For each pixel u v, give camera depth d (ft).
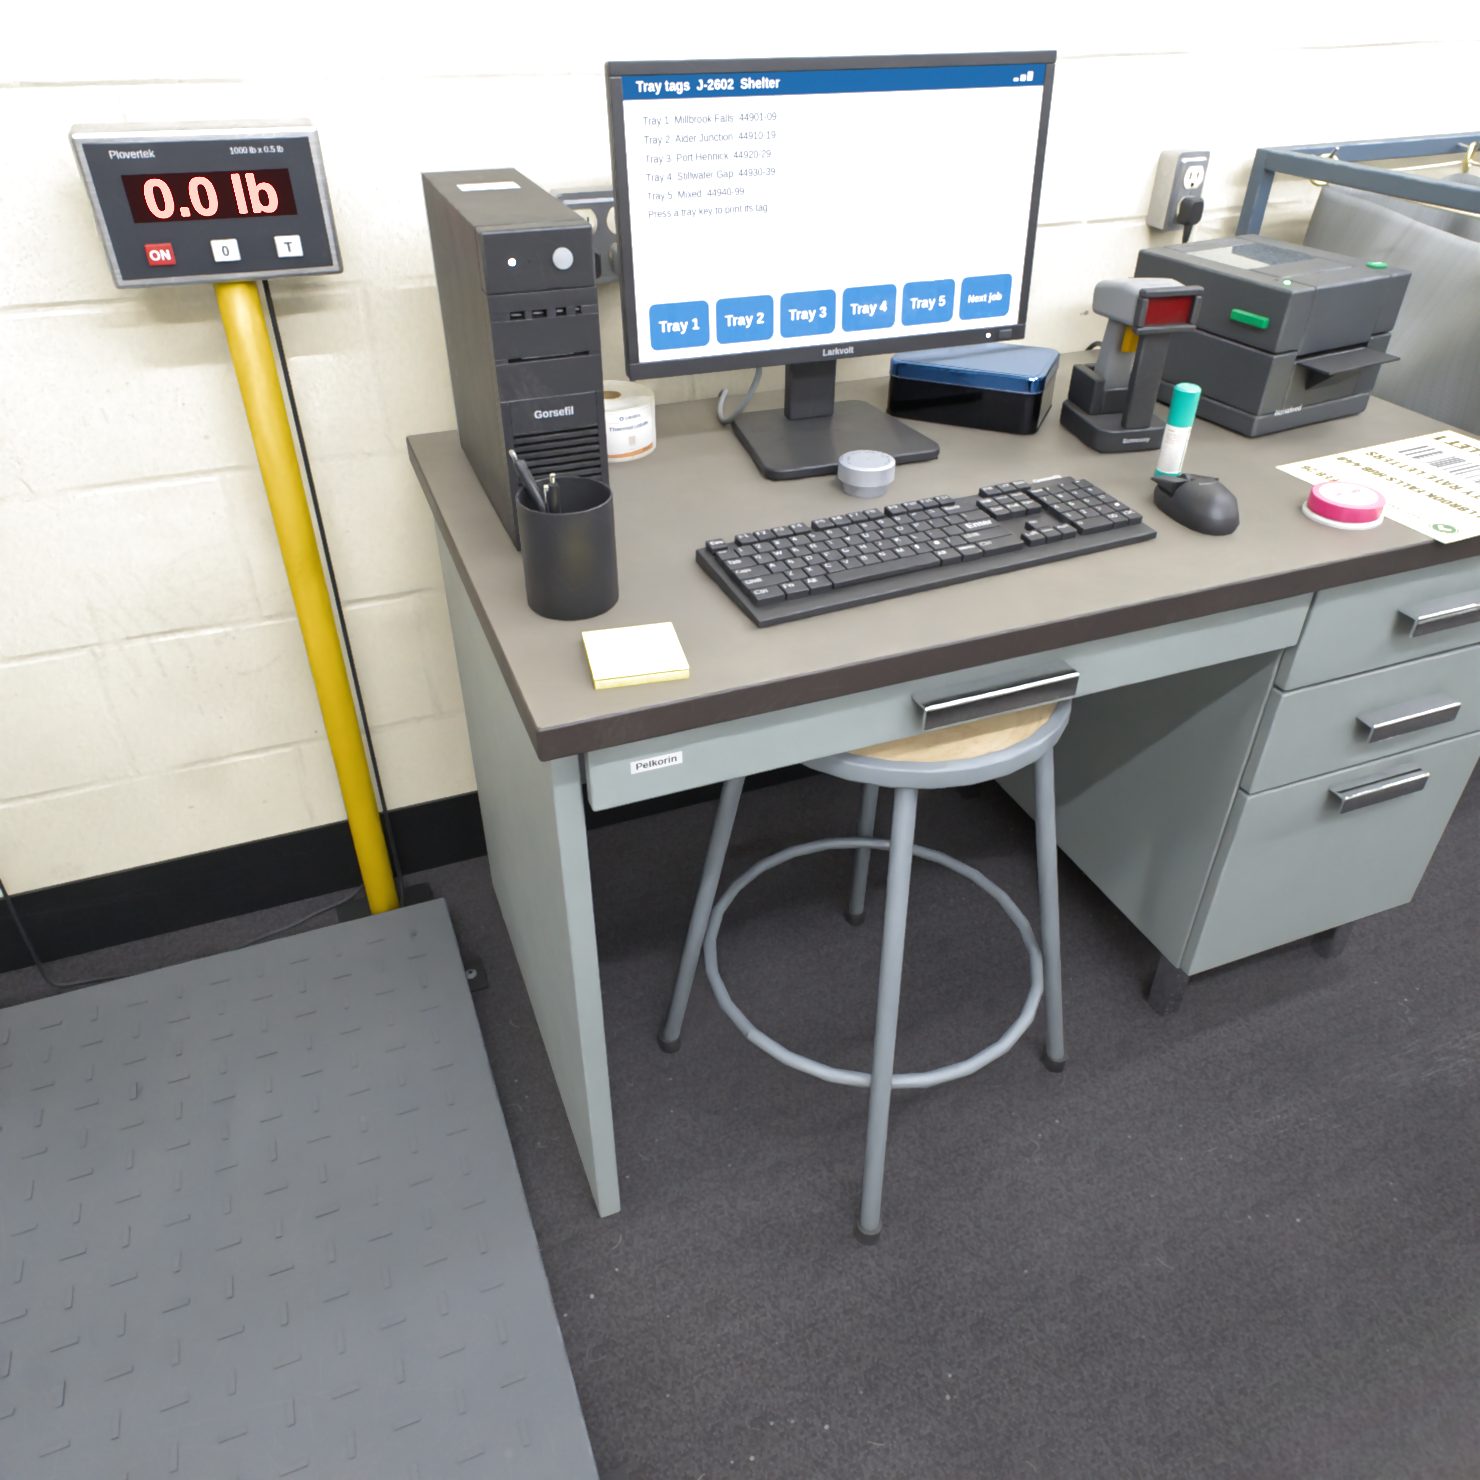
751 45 4.421
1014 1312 4.065
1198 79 5.210
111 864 5.279
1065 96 5.013
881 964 3.777
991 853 6.099
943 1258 4.226
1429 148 5.658
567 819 3.141
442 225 3.556
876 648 3.117
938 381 4.480
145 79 3.787
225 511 4.617
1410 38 5.517
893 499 3.951
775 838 6.186
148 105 3.826
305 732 5.285
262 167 3.679
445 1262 3.926
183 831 5.325
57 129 3.772
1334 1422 3.784
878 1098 3.980
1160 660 3.630
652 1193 4.432
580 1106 4.067
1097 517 3.690
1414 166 5.936
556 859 3.291
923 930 5.619
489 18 4.052
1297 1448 3.718
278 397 4.125
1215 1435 3.745
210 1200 4.114
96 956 5.441
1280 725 4.067
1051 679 3.370
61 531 4.430
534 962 4.543
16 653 4.614
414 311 4.477
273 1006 4.854
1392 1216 4.390
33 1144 4.302
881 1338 3.985
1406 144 5.593
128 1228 4.022
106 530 4.489
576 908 3.335
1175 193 5.326
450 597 4.610
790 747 3.230
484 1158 4.257
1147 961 5.463
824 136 3.757
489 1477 3.387
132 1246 3.972
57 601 4.564
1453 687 4.352
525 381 3.266
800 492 3.995
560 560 3.115
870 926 5.639
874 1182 4.138
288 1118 4.397
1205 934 4.659
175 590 4.713
